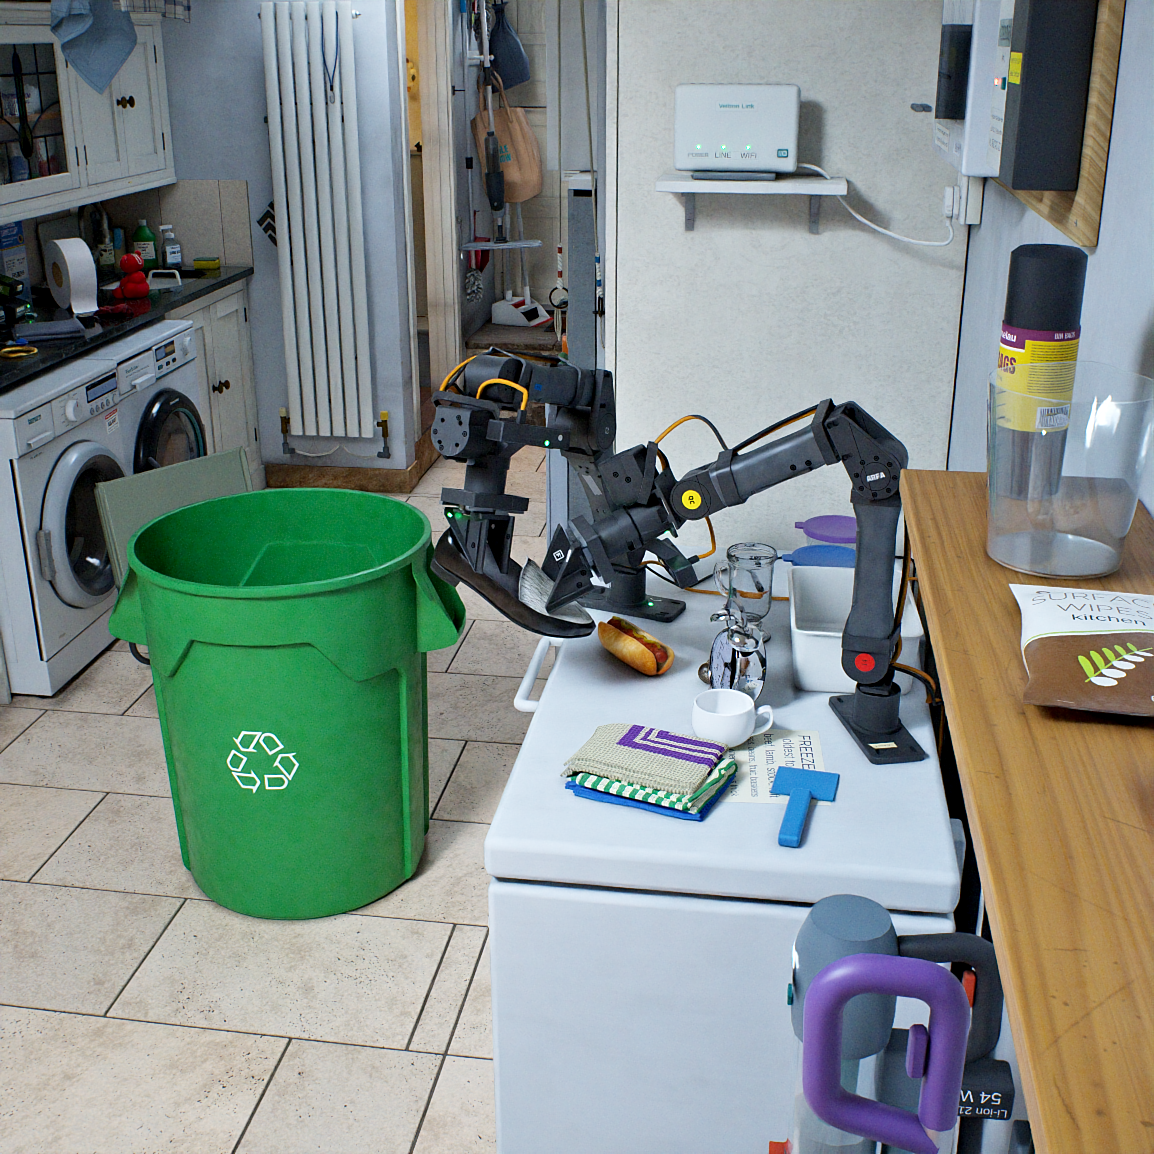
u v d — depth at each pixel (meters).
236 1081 2.477
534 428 1.820
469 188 6.269
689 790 1.700
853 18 2.318
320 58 4.988
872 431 1.817
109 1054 2.541
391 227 5.287
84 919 2.934
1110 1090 0.517
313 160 5.132
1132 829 0.689
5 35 4.116
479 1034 2.598
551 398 1.962
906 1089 1.412
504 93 6.345
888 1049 1.404
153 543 2.957
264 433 5.669
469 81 6.340
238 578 3.184
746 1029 1.703
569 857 1.651
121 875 3.090
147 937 2.876
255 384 5.597
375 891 2.979
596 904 1.670
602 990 1.714
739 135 2.334
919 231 2.426
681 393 2.594
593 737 1.842
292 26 4.963
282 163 5.148
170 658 2.745
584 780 1.753
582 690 2.038
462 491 1.853
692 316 2.539
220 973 2.766
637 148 2.447
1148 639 0.833
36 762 3.572
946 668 0.867
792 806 1.699
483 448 1.831
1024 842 0.679
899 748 1.849
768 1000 1.683
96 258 5.205
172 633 2.711
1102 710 0.787
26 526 3.700
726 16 2.347
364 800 2.880
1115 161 1.337
